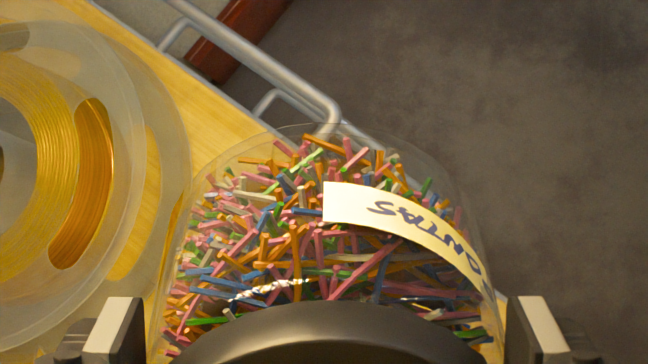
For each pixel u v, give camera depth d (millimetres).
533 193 1444
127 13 1324
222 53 1518
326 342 240
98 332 249
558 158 1440
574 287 1416
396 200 284
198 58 1486
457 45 1495
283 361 243
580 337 250
